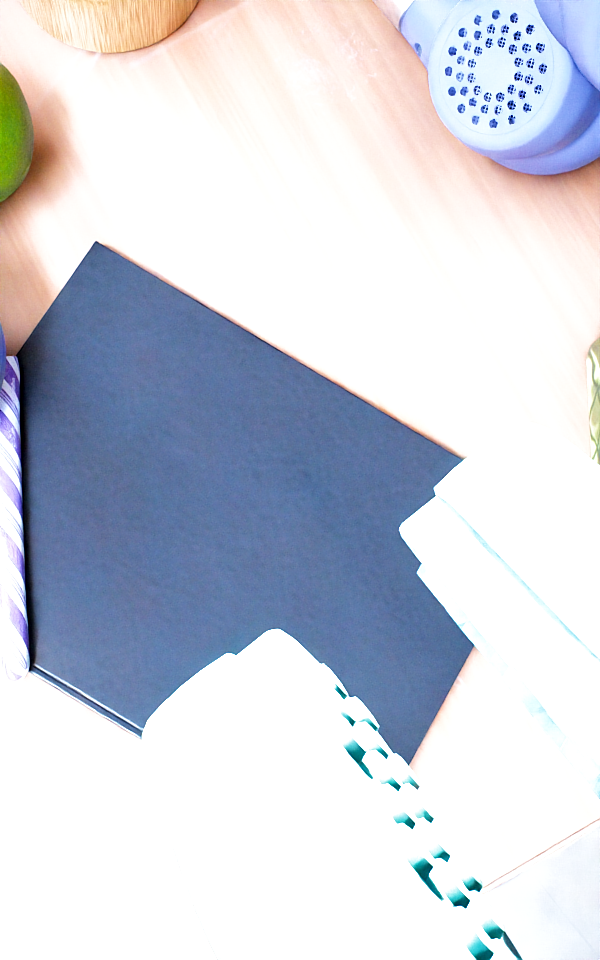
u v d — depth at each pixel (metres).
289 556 0.438
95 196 0.469
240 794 0.055
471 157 0.491
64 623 0.424
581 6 0.329
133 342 0.448
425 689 0.434
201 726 0.060
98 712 0.419
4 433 0.425
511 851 0.435
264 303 0.467
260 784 0.054
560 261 0.486
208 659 0.427
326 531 0.442
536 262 0.484
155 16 0.464
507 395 0.471
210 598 0.432
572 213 0.491
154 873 0.419
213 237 0.471
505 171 0.491
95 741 0.426
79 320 0.448
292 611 0.434
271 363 0.453
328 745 0.055
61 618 0.425
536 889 0.579
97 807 0.422
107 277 0.452
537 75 0.406
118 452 0.439
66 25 0.464
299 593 0.436
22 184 0.466
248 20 0.492
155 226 0.469
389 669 0.434
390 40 0.498
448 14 0.420
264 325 0.466
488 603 0.055
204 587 0.433
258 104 0.485
